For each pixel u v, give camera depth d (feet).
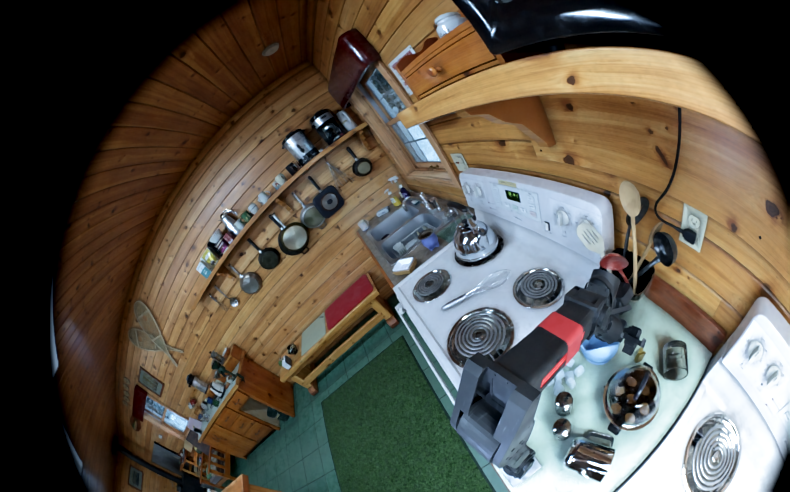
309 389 8.388
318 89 3.921
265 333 7.809
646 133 0.717
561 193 1.820
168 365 5.943
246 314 7.041
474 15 0.265
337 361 8.854
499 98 0.668
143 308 4.225
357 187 6.475
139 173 1.270
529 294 2.751
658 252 1.259
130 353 4.374
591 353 1.737
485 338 2.572
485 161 2.893
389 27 1.227
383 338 8.219
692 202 0.734
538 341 0.870
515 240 3.192
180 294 5.196
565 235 2.132
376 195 6.887
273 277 6.882
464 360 2.663
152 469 5.822
